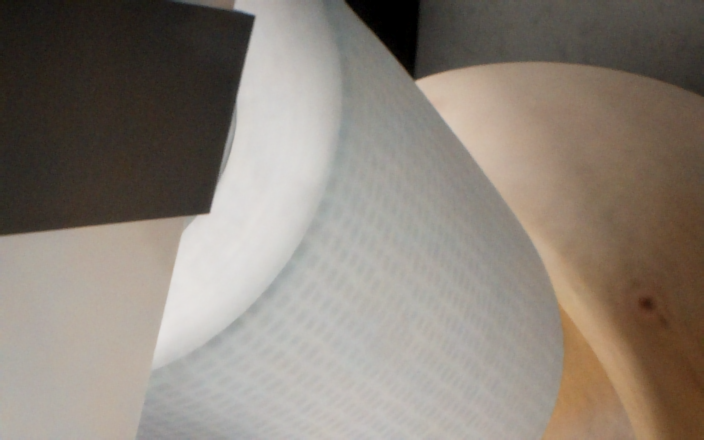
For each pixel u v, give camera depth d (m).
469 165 0.162
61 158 0.064
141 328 0.079
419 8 0.331
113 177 0.069
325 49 0.129
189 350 0.129
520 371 0.176
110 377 0.078
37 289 0.070
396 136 0.136
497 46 0.319
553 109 0.236
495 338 0.166
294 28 0.130
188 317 0.130
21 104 0.060
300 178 0.128
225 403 0.138
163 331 0.130
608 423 0.310
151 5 0.067
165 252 0.078
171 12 0.069
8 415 0.071
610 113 0.234
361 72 0.130
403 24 0.334
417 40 0.335
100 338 0.076
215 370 0.131
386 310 0.142
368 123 0.130
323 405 0.146
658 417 0.219
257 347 0.131
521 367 0.176
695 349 0.219
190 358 0.129
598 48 0.299
